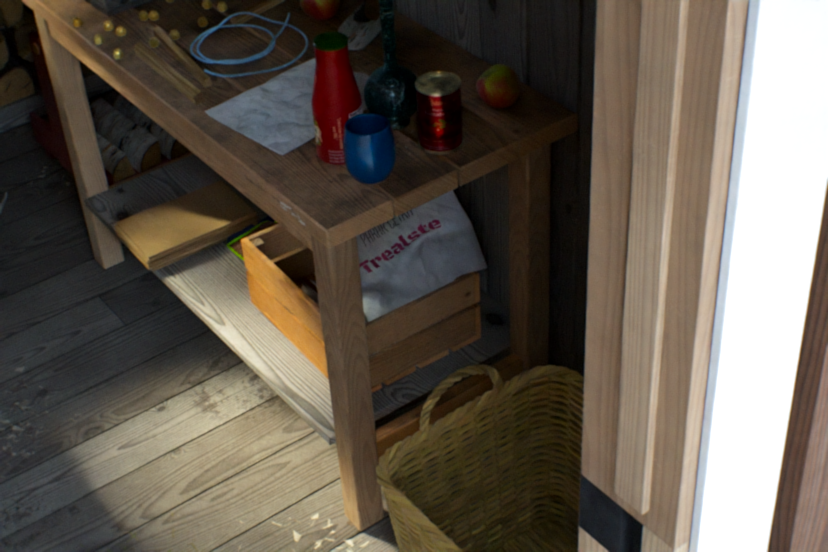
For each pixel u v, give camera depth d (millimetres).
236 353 2671
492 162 2191
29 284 3208
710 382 892
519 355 2618
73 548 2551
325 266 2171
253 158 2212
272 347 2652
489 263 2729
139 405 2853
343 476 2494
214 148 2269
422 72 2402
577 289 2505
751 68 745
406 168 2163
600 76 828
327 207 2089
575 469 2405
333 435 2449
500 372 2587
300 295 2518
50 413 2850
